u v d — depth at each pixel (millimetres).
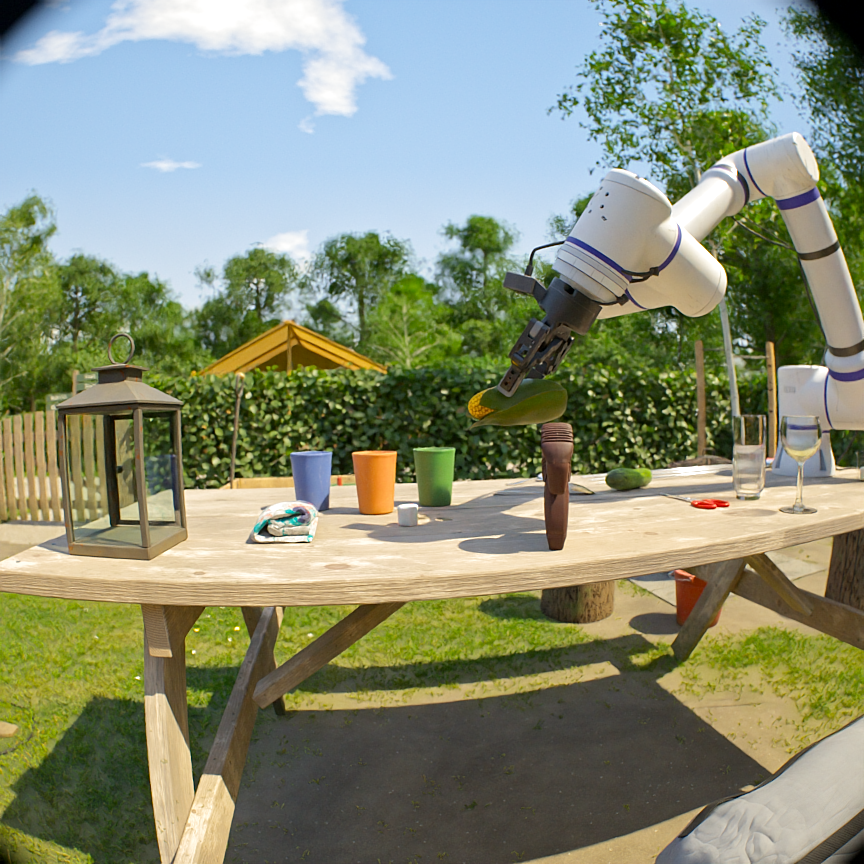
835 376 983
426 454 944
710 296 650
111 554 563
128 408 555
